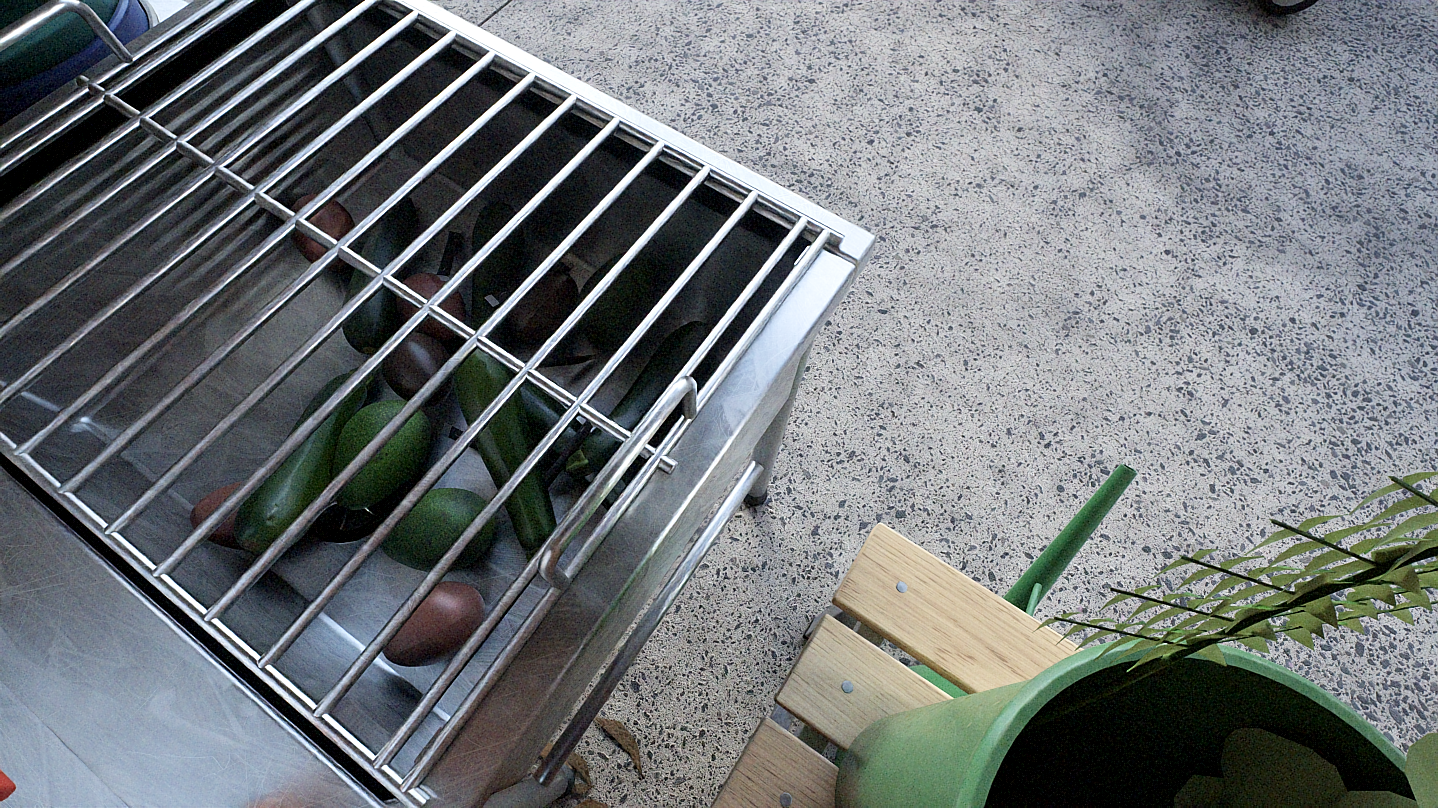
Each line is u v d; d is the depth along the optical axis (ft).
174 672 1.114
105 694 1.098
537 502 1.818
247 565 1.819
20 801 0.899
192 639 1.140
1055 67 4.511
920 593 1.713
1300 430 3.454
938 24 4.659
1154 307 3.742
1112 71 4.509
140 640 1.133
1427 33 4.748
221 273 2.160
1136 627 3.033
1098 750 1.136
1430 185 4.163
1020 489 3.287
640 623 2.464
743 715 2.846
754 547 3.139
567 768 2.728
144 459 1.978
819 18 4.654
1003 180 4.094
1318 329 3.709
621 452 1.085
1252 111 4.388
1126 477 2.341
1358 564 0.500
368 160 1.536
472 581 1.858
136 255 1.913
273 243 1.441
